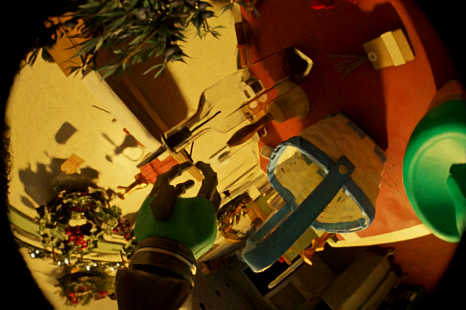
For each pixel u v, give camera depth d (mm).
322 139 177
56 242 239
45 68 133
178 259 115
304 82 249
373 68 139
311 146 168
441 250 529
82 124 246
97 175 337
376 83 147
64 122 215
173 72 306
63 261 314
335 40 156
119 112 180
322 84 221
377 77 142
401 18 72
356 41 135
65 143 237
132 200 475
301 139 176
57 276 399
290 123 361
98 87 143
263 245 120
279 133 434
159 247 116
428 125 51
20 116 127
